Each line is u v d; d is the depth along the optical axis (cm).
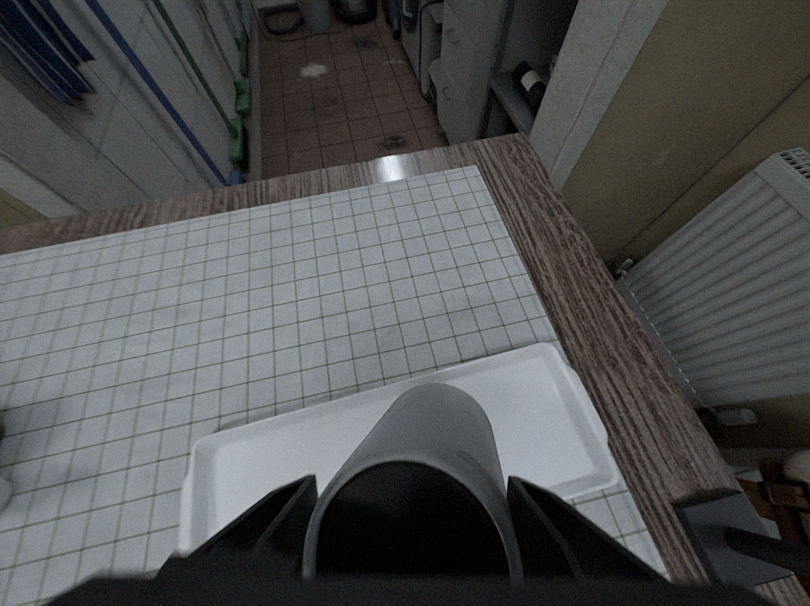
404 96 202.7
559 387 31.3
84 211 55.9
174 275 40.9
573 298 37.1
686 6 48.2
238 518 9.0
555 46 119.3
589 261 39.3
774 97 69.4
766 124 74.6
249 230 43.9
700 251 86.5
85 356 36.3
